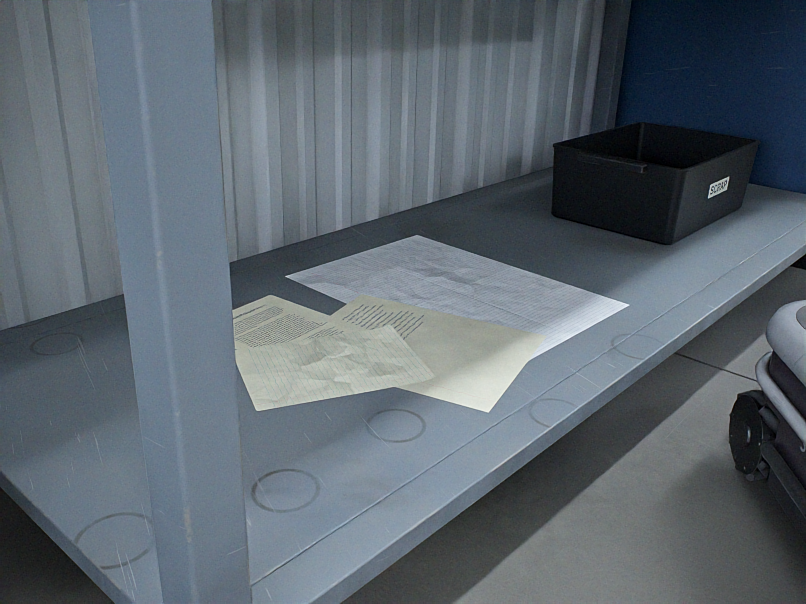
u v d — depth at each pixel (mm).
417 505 696
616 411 1236
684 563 923
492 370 929
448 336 1011
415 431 805
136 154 388
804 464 902
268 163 1273
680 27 1877
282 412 832
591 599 866
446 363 943
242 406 841
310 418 823
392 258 1273
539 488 1048
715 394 1294
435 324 1043
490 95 1691
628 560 925
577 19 1869
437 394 874
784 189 1820
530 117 1825
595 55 1956
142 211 400
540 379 914
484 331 1027
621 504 1021
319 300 1109
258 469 738
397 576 891
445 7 1502
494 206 1565
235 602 524
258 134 1256
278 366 923
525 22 1721
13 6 940
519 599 863
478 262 1267
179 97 384
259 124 1249
